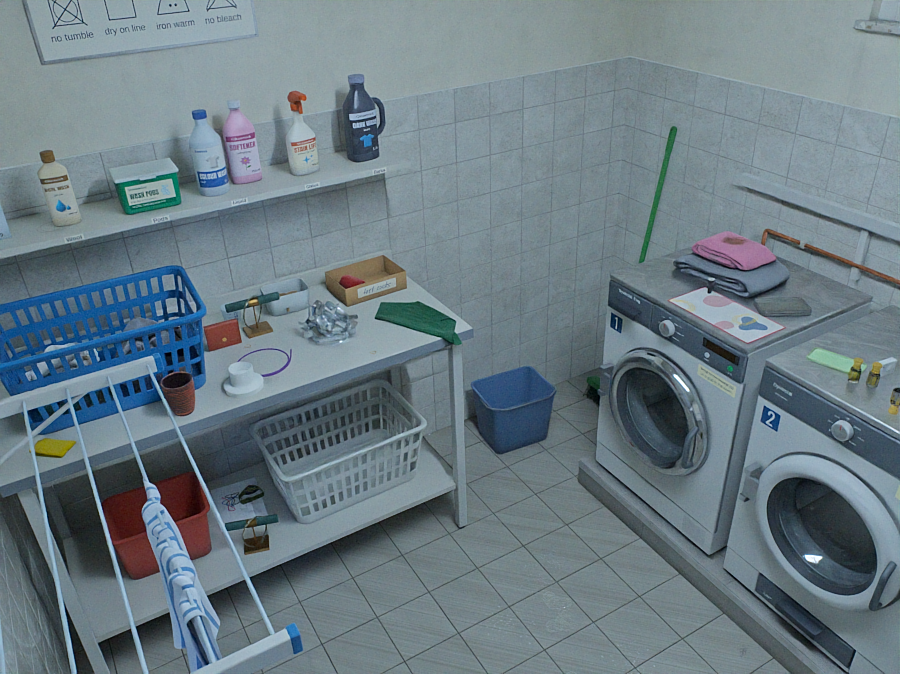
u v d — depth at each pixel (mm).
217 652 1240
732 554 2525
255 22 2348
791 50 2511
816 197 2558
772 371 2147
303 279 2773
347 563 2843
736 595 2506
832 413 2010
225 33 2318
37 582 2290
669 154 3062
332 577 2789
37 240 2083
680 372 2464
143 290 2529
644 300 2531
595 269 3572
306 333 2513
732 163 2843
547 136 3098
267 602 2704
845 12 2320
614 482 2987
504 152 3026
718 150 2882
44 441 2052
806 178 2592
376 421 3212
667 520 2803
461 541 2915
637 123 3209
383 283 2694
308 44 2463
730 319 2344
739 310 2389
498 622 2594
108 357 2057
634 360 2598
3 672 1119
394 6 2553
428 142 2832
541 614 2615
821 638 2281
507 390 3464
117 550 2430
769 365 2150
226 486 2901
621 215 3465
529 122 3024
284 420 2861
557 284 3488
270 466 2756
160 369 1847
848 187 2469
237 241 2621
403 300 2683
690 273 2592
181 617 1290
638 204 3347
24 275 2323
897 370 2083
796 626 2363
